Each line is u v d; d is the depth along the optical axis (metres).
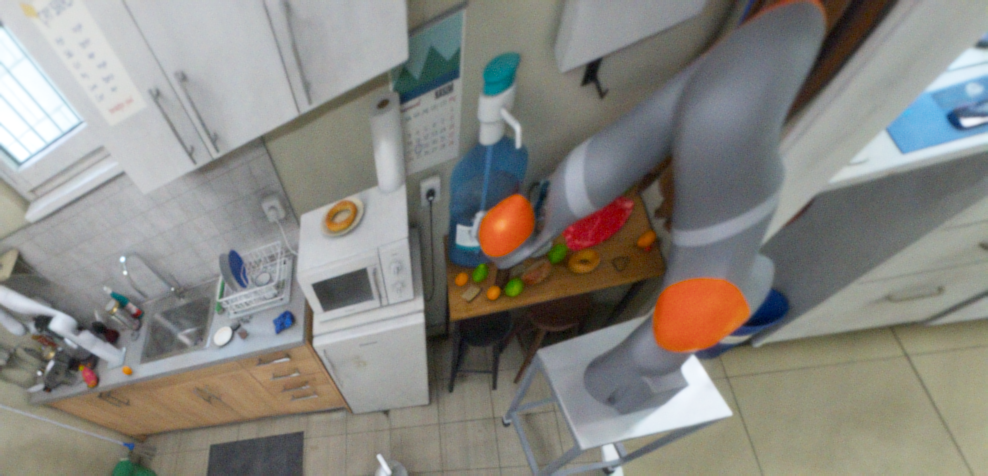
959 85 0.776
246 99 0.834
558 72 0.967
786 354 1.475
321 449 2.233
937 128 0.770
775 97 0.425
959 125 0.753
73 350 1.834
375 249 1.109
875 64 0.595
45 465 2.184
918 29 0.554
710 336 0.687
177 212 1.393
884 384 1.336
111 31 0.729
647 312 1.220
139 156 0.963
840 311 1.242
